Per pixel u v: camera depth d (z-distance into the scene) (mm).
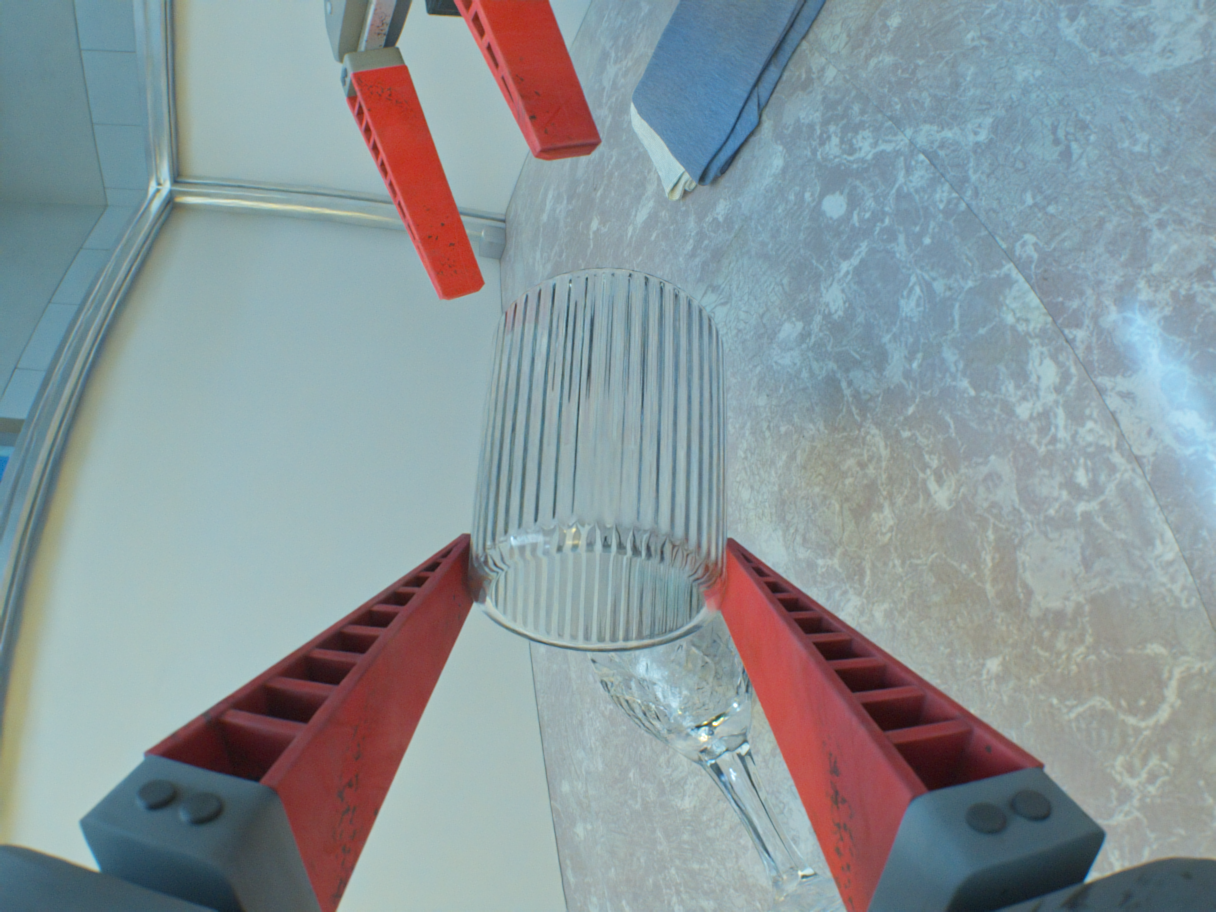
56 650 389
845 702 69
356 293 774
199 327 641
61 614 407
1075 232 141
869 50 221
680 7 345
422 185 204
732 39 297
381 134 198
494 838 482
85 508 469
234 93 632
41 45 951
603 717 428
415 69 682
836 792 67
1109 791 112
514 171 866
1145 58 109
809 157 263
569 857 469
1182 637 103
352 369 707
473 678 567
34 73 1002
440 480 676
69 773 341
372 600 103
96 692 391
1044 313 153
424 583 115
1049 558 147
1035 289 157
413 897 420
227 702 61
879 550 215
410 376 737
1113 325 131
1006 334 167
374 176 819
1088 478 137
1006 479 165
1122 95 118
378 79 199
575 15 655
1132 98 116
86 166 1309
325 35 604
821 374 254
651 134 397
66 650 394
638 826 360
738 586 133
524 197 820
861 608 219
